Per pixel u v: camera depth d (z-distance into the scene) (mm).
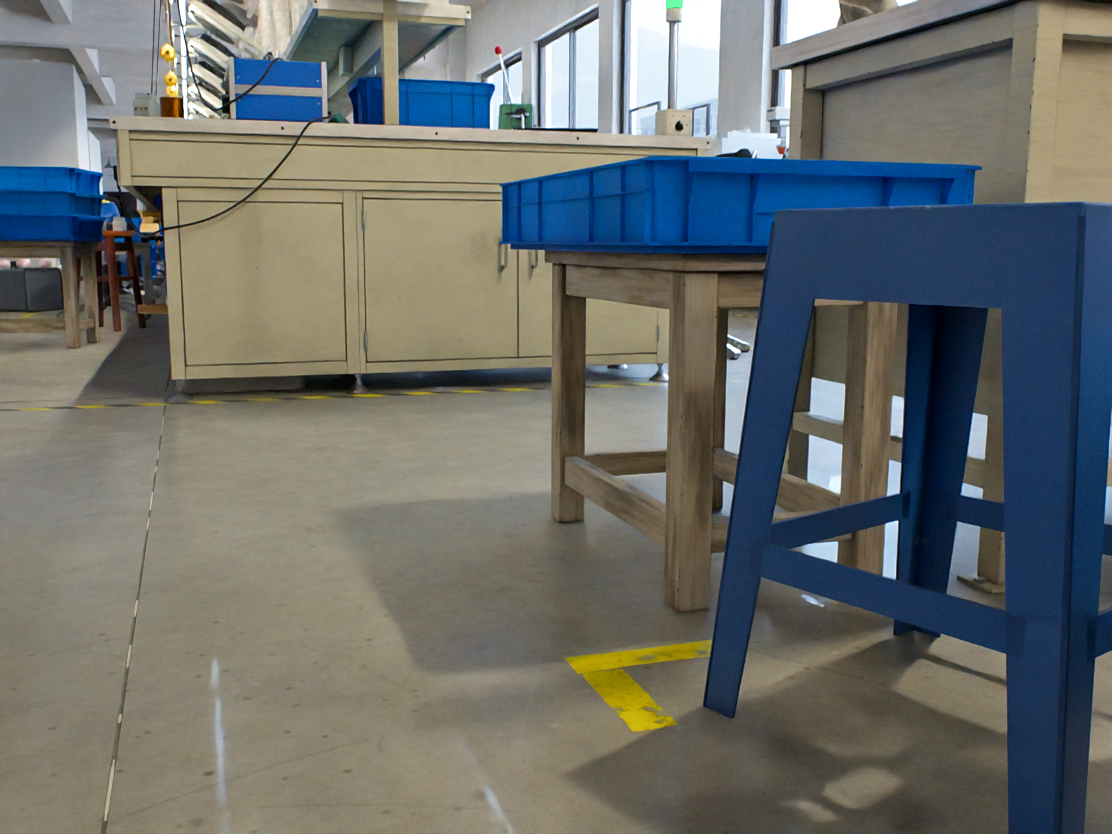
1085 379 745
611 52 10290
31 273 6546
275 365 3026
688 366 1227
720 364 1723
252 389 3133
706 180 1153
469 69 15381
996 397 1346
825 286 899
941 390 1140
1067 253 741
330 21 3146
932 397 1150
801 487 1472
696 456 1247
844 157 1702
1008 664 779
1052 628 754
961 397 1123
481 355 3209
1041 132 1279
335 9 2946
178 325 2930
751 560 967
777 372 940
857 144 1668
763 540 956
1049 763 757
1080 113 1341
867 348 1298
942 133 1480
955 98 1452
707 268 1203
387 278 3089
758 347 957
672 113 3298
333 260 3034
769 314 946
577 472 1608
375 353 3110
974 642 800
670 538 1279
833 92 1723
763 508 956
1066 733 752
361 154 3008
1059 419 747
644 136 3244
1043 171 1288
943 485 1158
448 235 3125
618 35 10237
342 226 3039
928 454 1166
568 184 1386
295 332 3031
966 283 800
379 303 3092
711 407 1244
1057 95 1279
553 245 1469
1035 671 764
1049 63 1268
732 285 1238
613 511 1474
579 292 1564
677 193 1145
